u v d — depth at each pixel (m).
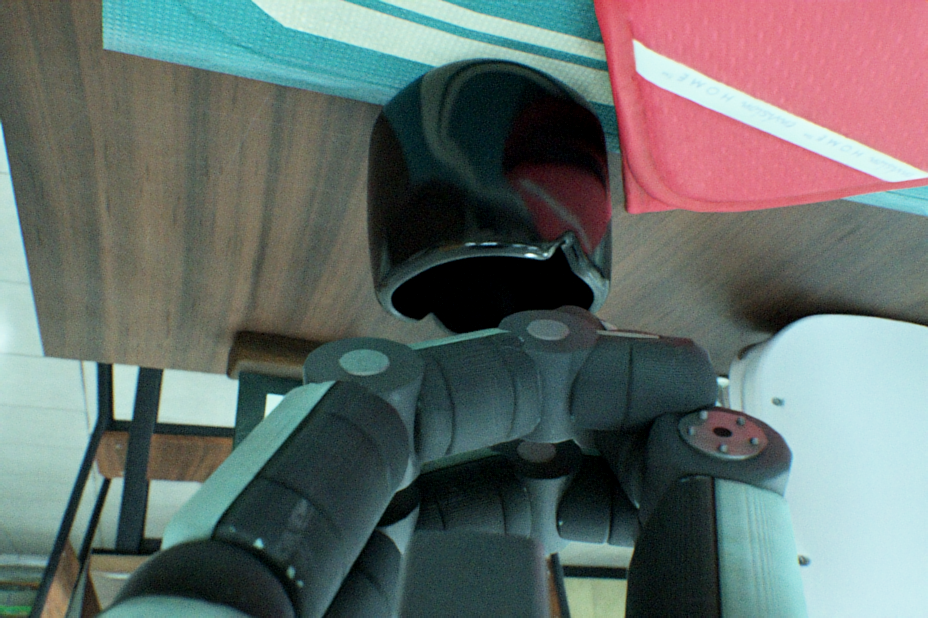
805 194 0.354
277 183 0.408
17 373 2.785
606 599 6.551
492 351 0.179
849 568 0.472
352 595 0.160
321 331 0.568
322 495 0.137
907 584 0.480
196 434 1.890
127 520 1.614
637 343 0.185
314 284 0.506
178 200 0.421
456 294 0.370
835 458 0.495
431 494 0.187
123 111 0.358
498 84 0.311
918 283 0.512
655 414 0.182
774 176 0.338
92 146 0.380
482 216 0.293
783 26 0.264
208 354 0.603
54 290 0.510
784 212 0.437
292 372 0.574
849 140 0.316
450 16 0.308
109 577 1.595
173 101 0.353
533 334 0.186
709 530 0.149
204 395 2.996
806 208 0.433
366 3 0.302
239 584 0.117
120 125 0.367
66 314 0.541
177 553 0.121
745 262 0.485
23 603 5.888
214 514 0.128
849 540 0.478
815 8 0.259
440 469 0.194
